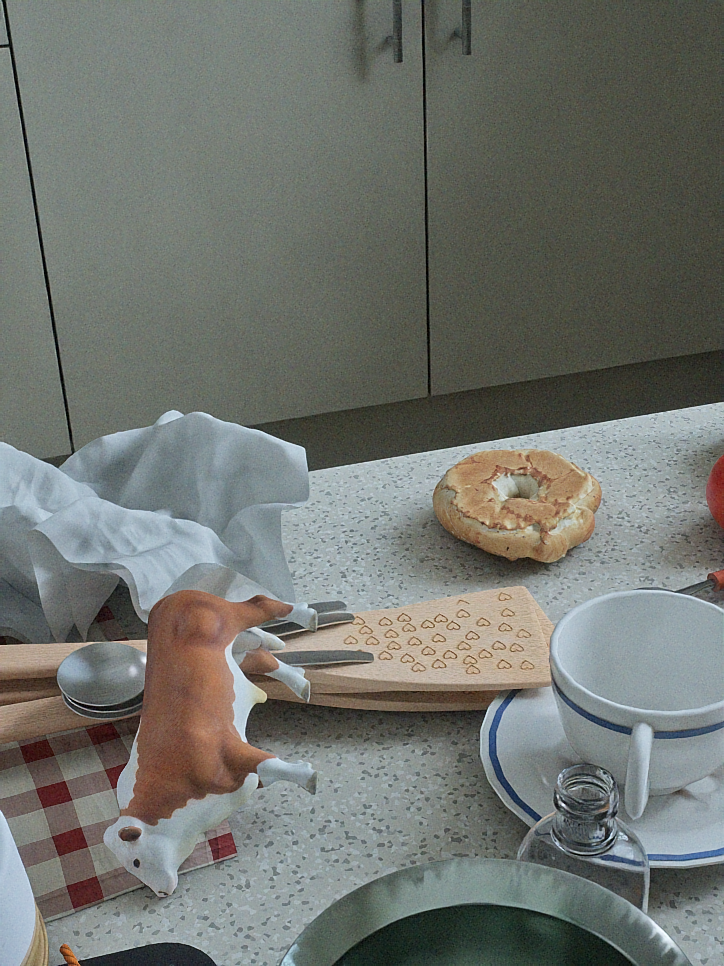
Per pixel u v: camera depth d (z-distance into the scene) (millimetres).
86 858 609
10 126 1892
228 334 2109
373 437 2329
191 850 590
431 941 423
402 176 2063
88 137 1924
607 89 2081
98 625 747
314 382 2181
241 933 572
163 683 610
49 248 1981
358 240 2092
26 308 2012
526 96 2055
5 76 1861
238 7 1895
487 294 2187
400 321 2170
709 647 633
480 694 681
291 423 2279
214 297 2076
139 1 1860
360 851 607
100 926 578
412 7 1954
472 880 420
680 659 644
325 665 665
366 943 410
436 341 2202
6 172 1918
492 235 2143
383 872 597
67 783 648
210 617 630
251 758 593
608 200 2165
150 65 1901
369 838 613
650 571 771
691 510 820
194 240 2029
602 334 2272
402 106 2015
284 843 613
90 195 1961
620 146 2129
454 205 2105
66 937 574
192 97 1935
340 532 814
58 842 617
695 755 583
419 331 2186
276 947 566
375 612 700
